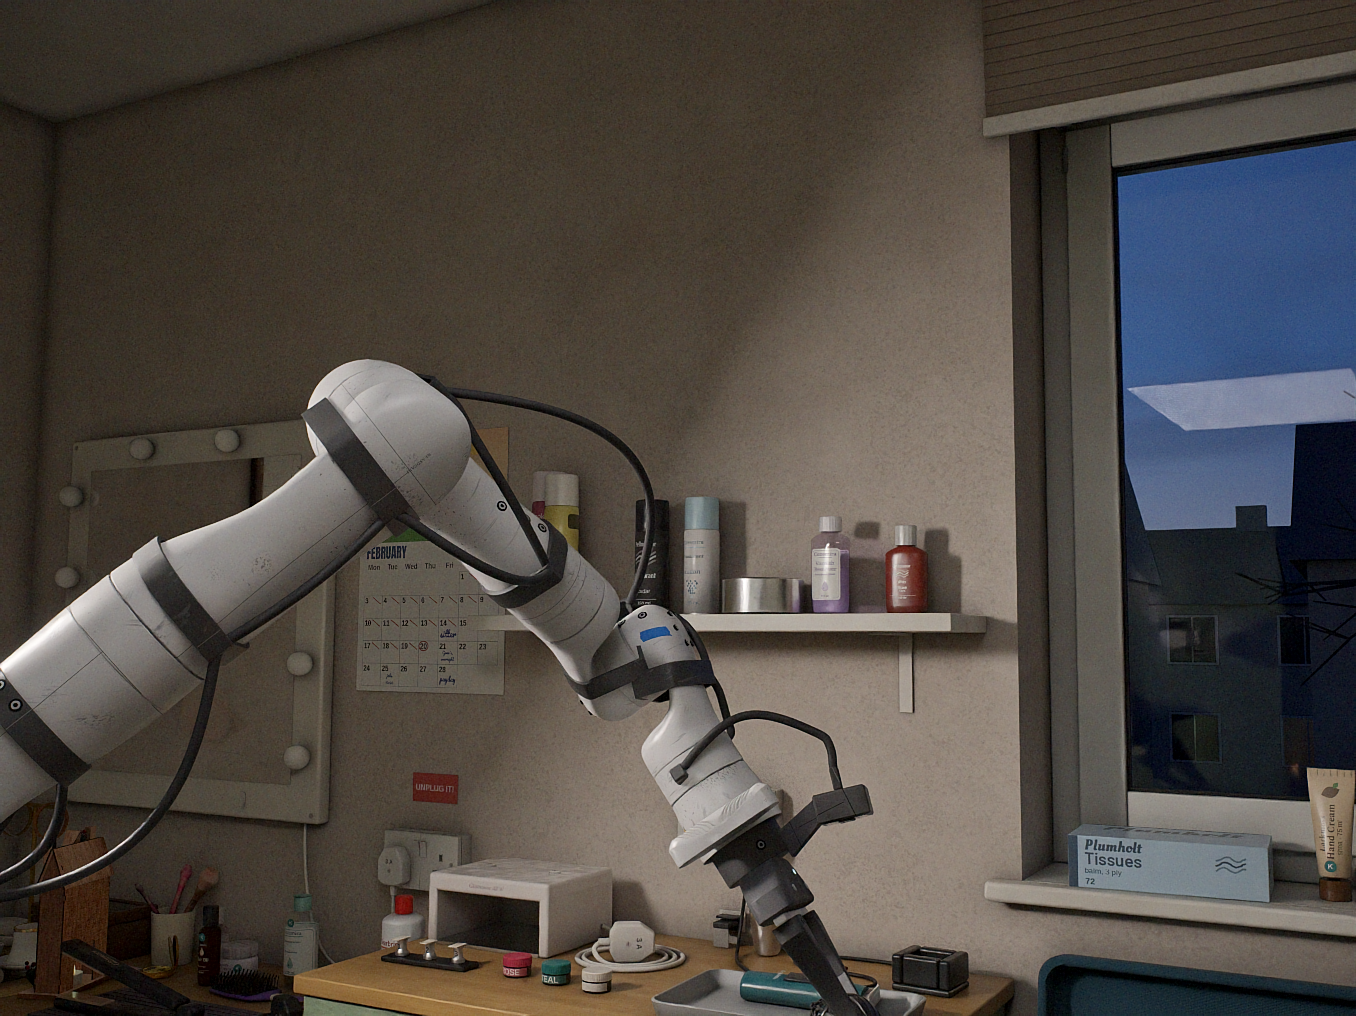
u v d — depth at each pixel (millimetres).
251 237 2449
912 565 1730
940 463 1784
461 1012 1541
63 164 2729
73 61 2459
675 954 1764
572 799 2015
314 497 865
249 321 2433
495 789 2084
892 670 1791
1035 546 1813
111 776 2461
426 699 2164
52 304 2707
